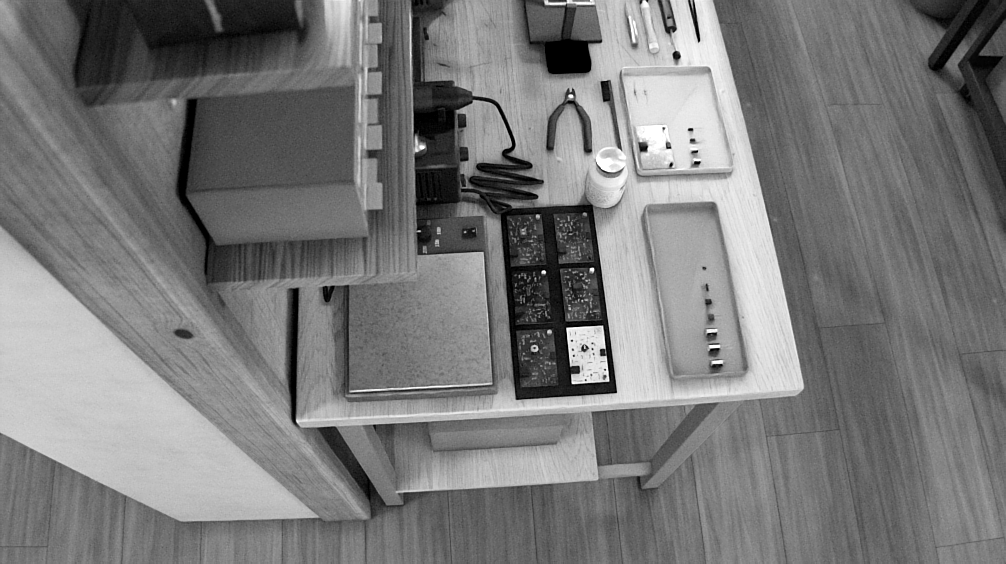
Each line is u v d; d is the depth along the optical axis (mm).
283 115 742
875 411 2008
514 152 1289
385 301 1142
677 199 1258
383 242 798
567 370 1142
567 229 1229
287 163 721
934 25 2538
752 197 1262
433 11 1406
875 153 2324
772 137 2339
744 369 1143
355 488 1682
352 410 1120
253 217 751
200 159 722
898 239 2209
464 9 1409
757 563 1858
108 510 1890
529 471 1769
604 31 1392
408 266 787
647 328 1172
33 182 543
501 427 1645
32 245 623
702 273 1205
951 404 2015
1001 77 2242
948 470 1945
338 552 1864
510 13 1406
